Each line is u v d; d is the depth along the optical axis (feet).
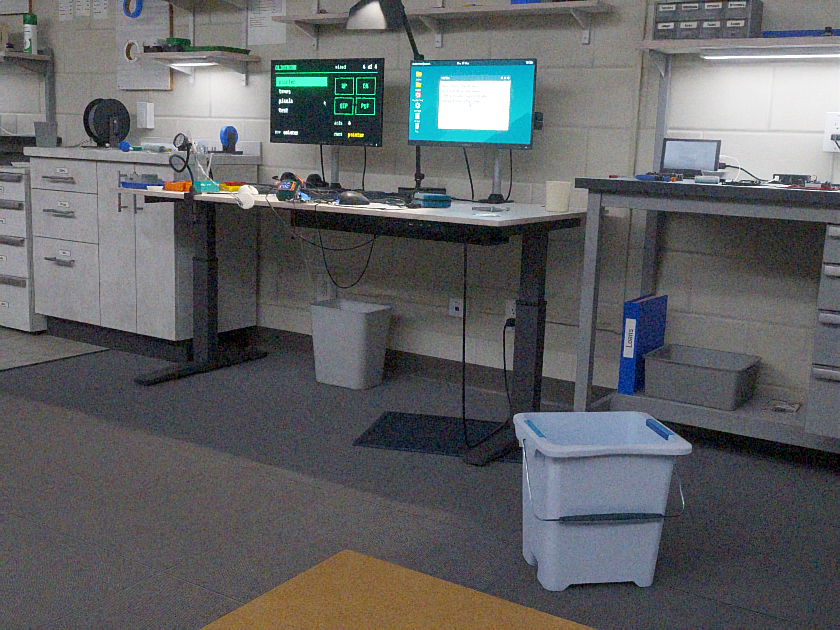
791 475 9.426
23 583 6.600
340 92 11.847
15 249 14.275
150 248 12.780
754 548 7.646
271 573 6.891
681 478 9.220
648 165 10.667
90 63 15.418
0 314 14.691
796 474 9.461
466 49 11.710
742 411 9.497
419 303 12.568
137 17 14.594
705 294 10.508
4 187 14.225
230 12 13.679
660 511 6.745
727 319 10.420
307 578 5.568
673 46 9.625
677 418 9.676
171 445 9.629
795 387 10.118
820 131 9.664
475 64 10.786
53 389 11.531
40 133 13.714
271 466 9.126
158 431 10.064
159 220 12.617
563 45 11.025
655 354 10.138
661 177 8.737
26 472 8.724
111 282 13.296
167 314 12.767
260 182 13.789
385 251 12.755
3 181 14.219
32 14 15.545
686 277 10.598
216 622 5.027
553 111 11.198
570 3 10.365
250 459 9.301
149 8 14.431
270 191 10.897
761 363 10.276
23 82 16.396
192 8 14.015
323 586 5.476
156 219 12.645
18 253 14.248
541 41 11.166
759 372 10.300
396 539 7.561
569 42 10.981
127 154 12.642
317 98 12.051
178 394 11.517
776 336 10.155
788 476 9.393
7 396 11.158
